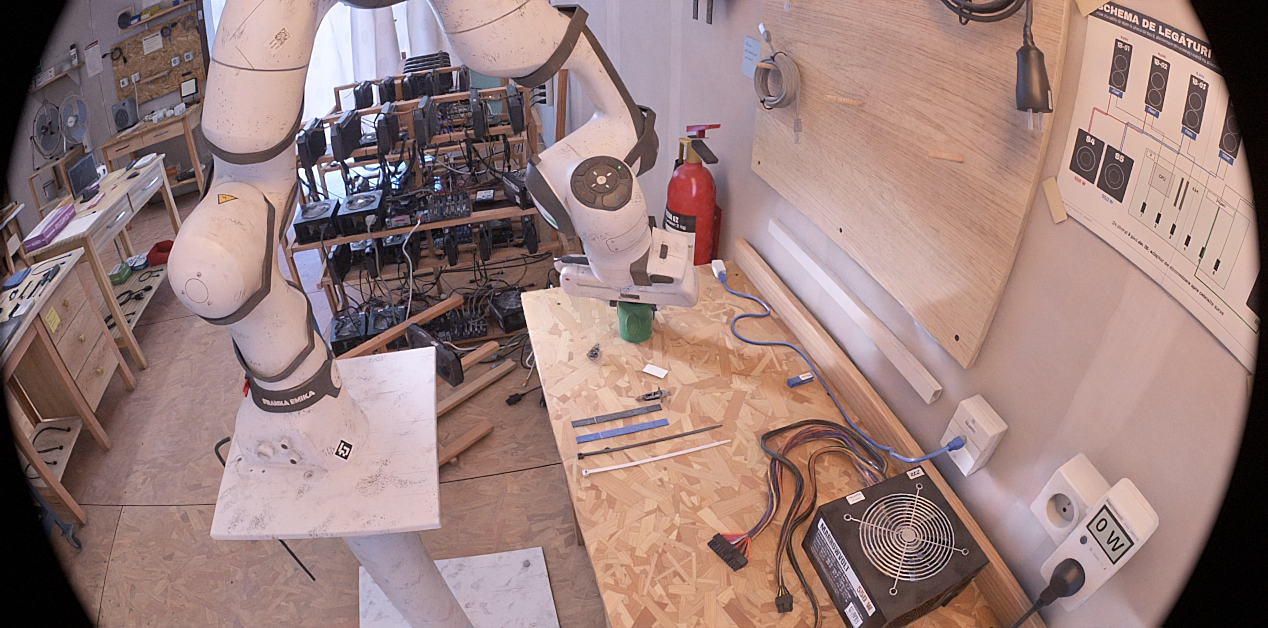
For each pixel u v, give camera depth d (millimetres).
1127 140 318
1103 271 373
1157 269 308
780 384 845
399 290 2476
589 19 2101
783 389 835
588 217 628
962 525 515
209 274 413
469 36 507
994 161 476
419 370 825
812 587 559
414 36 3542
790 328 951
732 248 1205
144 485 1409
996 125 461
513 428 1814
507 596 1295
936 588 455
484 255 2132
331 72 3477
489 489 1604
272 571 1264
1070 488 378
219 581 1187
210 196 458
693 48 1201
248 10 362
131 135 2827
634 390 839
